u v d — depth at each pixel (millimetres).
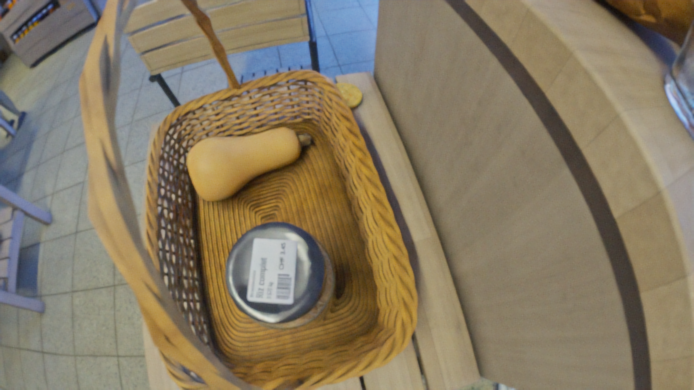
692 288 51
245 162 384
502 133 211
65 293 956
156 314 88
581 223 143
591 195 131
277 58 1446
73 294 954
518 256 220
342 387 319
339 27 1543
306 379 245
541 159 172
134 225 85
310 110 465
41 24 1597
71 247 1050
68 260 1023
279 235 227
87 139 77
